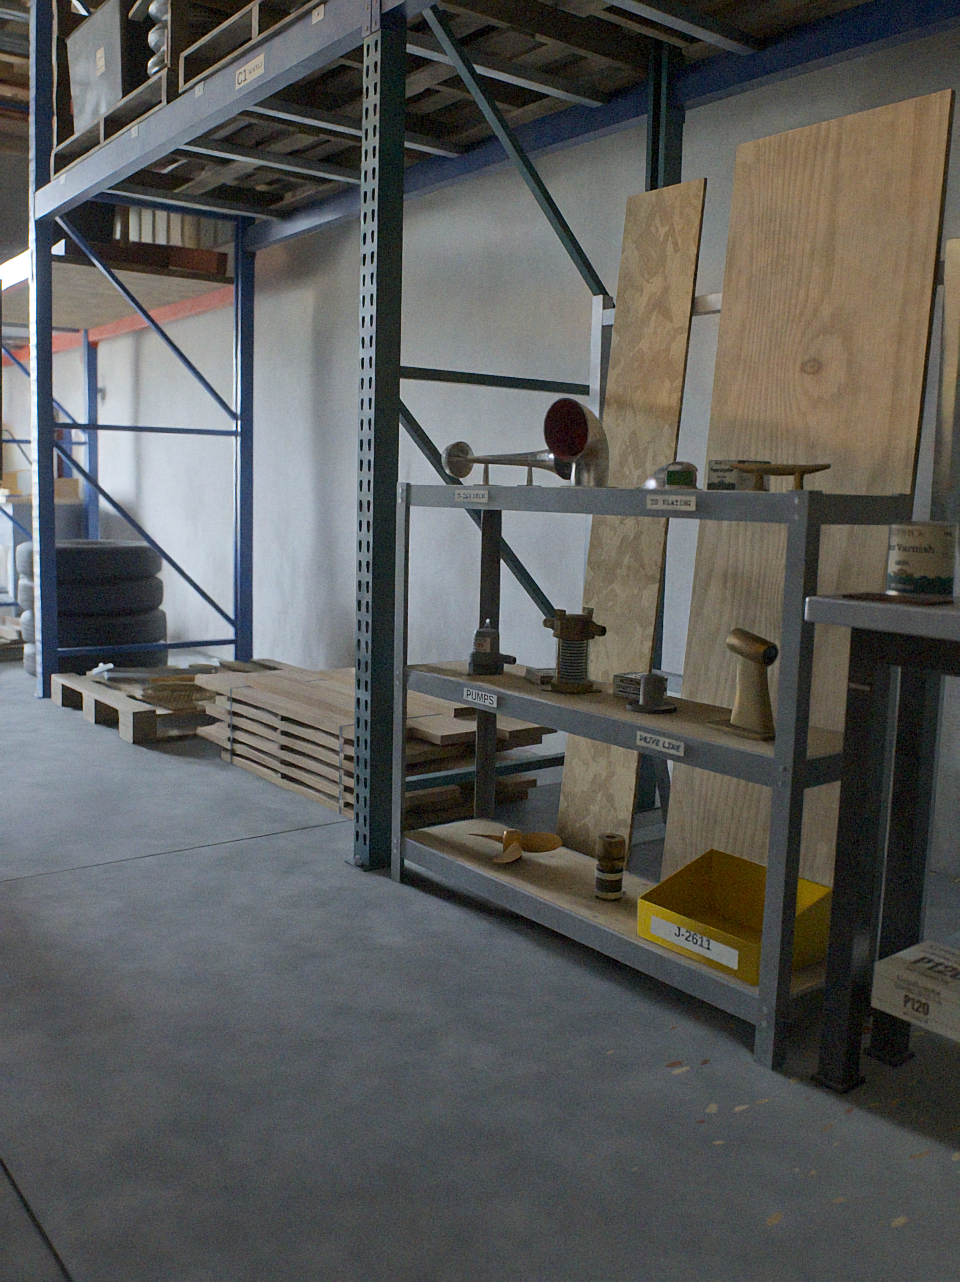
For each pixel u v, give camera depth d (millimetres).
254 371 6006
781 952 1932
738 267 2575
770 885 1936
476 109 4029
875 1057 1995
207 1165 1637
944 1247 1478
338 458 5374
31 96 4863
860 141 2324
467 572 4625
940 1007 1732
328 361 5397
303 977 2295
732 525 2571
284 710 3711
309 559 5649
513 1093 1867
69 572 5448
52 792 3608
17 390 9463
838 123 2368
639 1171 1652
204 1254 1440
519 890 2493
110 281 5530
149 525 7283
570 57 3972
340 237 5250
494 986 2277
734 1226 1524
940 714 2291
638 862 3073
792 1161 1681
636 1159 1682
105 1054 1953
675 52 3294
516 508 2420
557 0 2885
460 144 4095
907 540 1848
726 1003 2033
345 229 5212
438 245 4651
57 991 2191
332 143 4472
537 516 4261
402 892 2801
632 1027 2112
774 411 2486
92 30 4315
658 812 3563
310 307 5503
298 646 5791
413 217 4780
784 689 1890
